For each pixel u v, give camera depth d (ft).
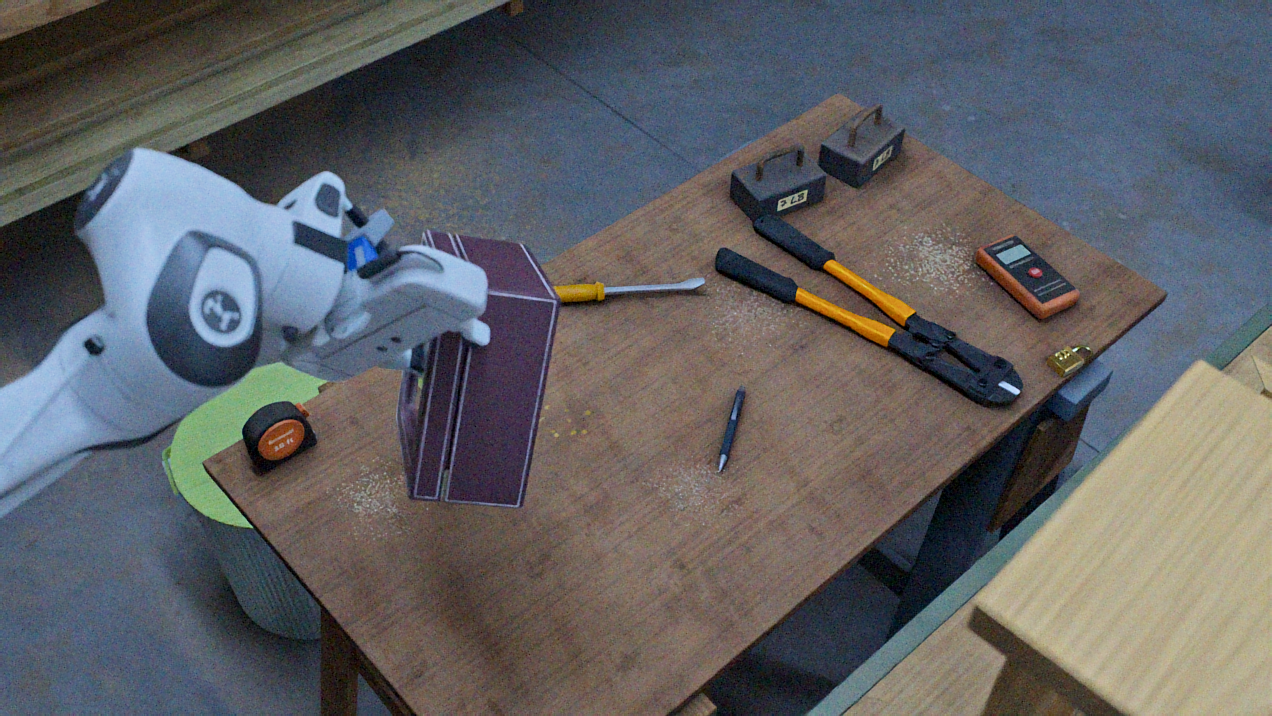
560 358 5.285
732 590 4.549
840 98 6.549
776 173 5.870
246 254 2.897
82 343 2.779
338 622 4.427
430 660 4.334
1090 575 2.656
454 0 8.974
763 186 5.806
